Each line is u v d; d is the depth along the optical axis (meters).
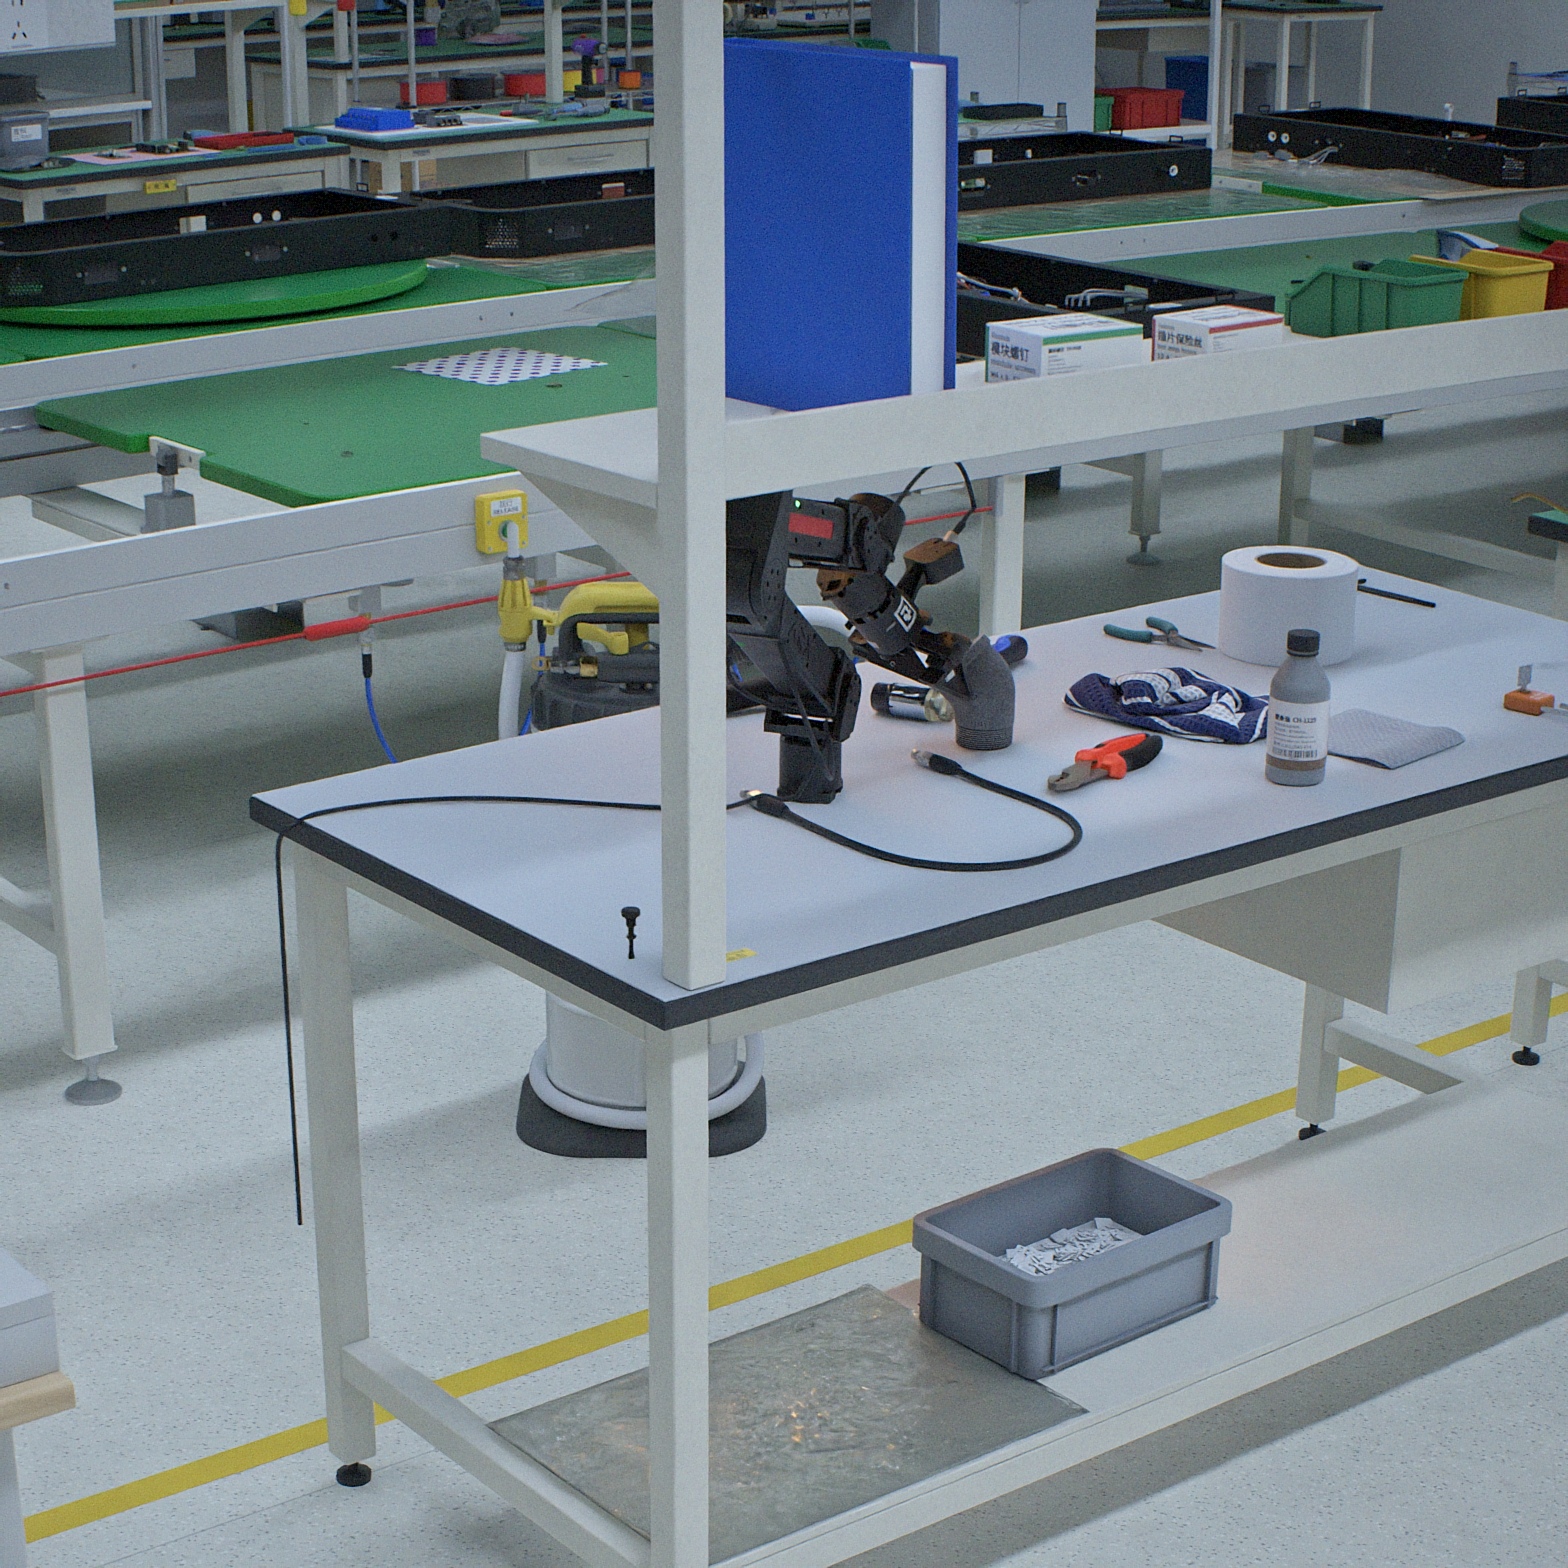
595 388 4.893
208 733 5.934
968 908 2.721
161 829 5.408
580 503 2.529
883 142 2.469
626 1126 4.112
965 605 6.723
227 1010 4.622
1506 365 2.926
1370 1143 3.658
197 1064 4.434
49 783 4.124
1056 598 6.773
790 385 2.650
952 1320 3.217
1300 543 6.660
